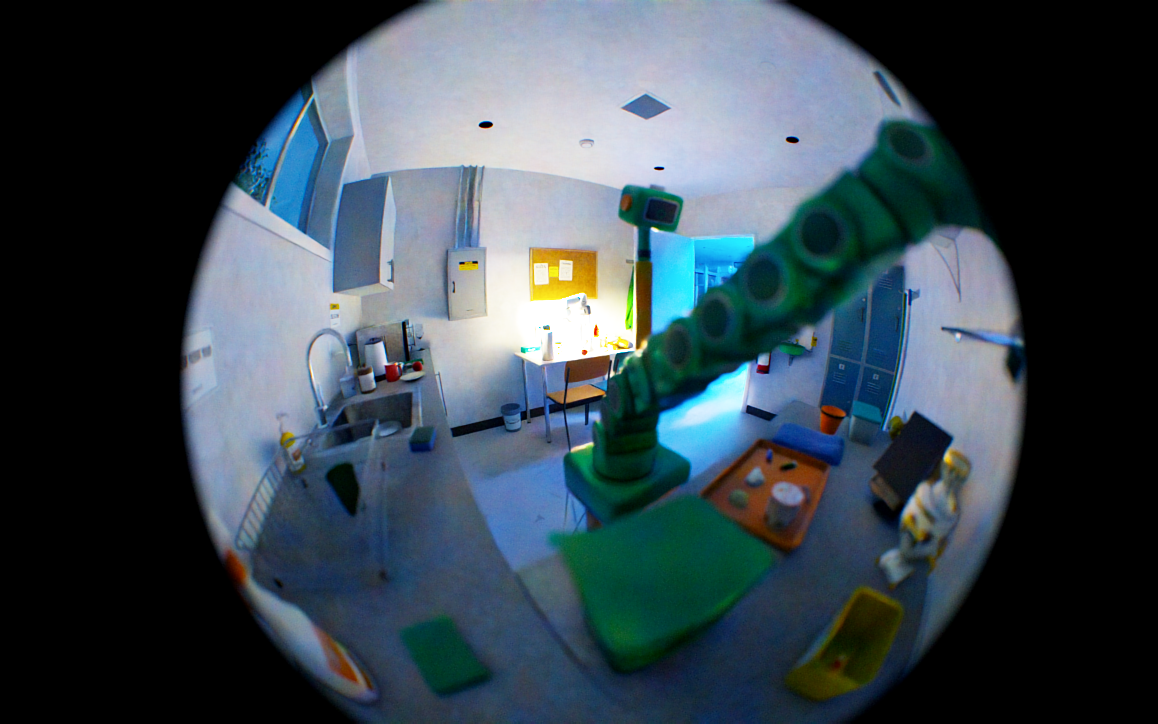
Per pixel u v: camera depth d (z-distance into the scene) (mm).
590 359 2133
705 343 327
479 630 221
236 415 172
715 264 8500
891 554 200
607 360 2263
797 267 199
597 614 158
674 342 377
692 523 253
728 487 512
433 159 1483
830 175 1336
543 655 202
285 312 455
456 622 223
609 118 1311
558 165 2114
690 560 207
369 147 888
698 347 340
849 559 259
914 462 273
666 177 2376
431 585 270
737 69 572
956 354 269
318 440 563
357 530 209
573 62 685
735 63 527
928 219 66
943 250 275
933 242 281
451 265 1996
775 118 916
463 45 359
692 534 238
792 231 192
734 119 1093
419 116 835
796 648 156
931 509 136
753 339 273
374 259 1088
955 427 233
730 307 281
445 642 179
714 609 152
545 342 2237
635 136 1567
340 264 950
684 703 129
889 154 64
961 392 225
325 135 375
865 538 283
